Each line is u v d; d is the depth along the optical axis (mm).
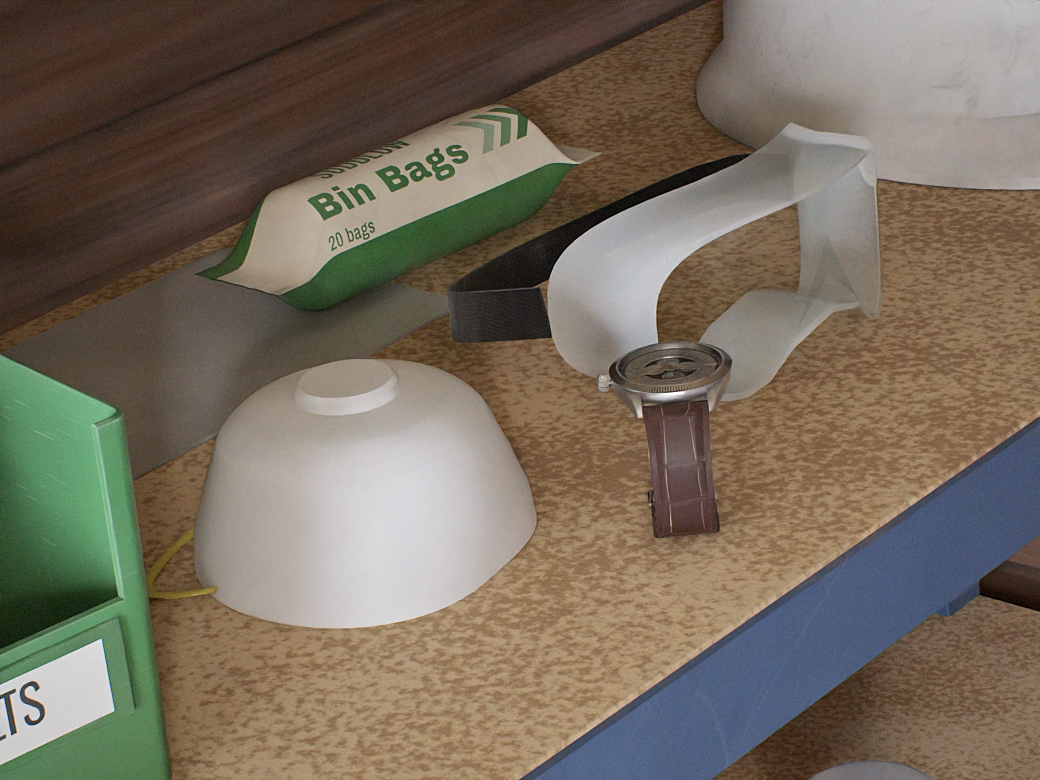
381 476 1010
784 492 1073
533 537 1061
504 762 926
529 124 1313
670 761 972
